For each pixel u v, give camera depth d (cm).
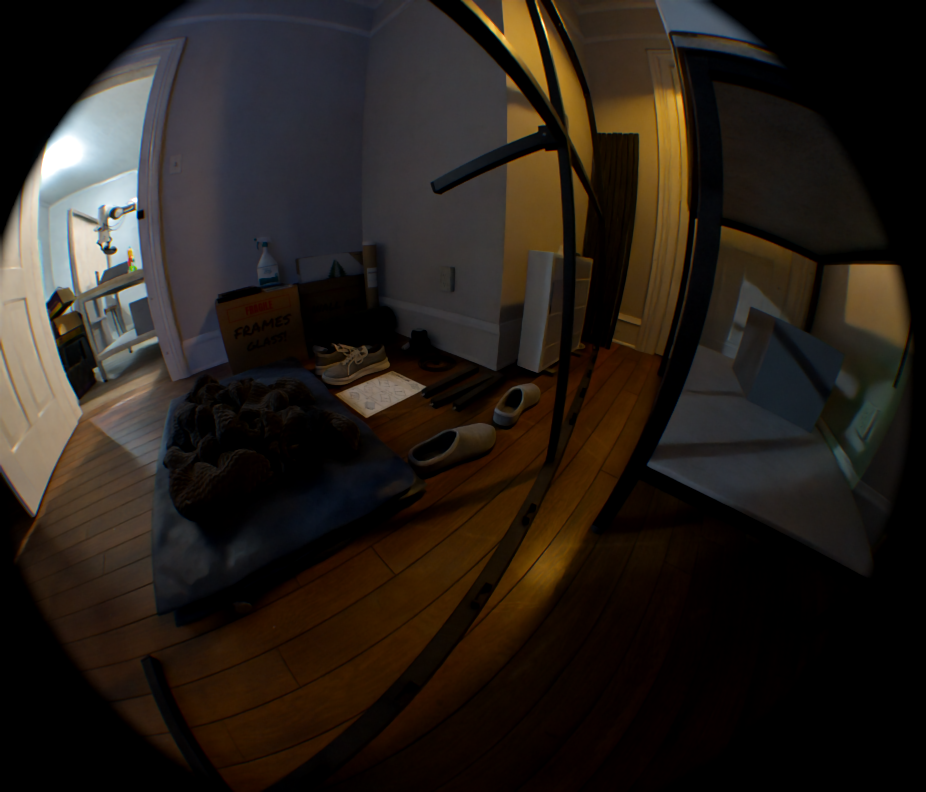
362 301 165.1
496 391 102.1
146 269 75.7
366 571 42.1
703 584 30.6
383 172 127.0
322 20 53.7
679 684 15.3
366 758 12.0
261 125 83.8
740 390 57.9
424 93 85.1
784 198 23.8
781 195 23.7
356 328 139.5
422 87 83.8
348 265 149.8
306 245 139.9
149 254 73.6
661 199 103.4
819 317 50.0
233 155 83.5
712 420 44.7
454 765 12.0
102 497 35.9
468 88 71.3
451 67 69.0
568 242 43.4
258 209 109.8
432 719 19.2
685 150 79.1
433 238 120.3
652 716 12.3
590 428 81.3
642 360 136.4
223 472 40.8
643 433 36.1
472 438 68.8
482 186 91.1
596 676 22.5
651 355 145.1
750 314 61.0
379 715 18.1
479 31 10.5
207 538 34.5
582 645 28.1
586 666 24.5
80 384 81.0
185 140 58.7
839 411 31.0
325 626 31.3
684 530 43.7
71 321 67.0
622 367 125.9
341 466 56.2
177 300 96.5
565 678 23.5
